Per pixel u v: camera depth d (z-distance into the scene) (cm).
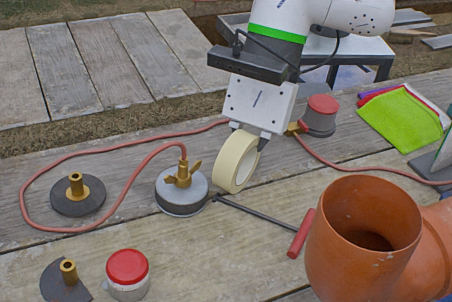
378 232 56.8
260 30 78.7
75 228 77.5
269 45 78.5
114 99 216.3
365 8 75.4
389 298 52.6
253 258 78.1
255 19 79.4
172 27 273.5
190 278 74.1
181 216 82.8
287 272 76.6
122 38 258.8
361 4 75.3
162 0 298.6
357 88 120.5
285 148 100.0
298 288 74.9
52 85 220.2
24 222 79.0
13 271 71.7
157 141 97.9
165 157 94.5
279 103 82.4
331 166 96.4
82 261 74.5
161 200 82.1
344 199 55.0
